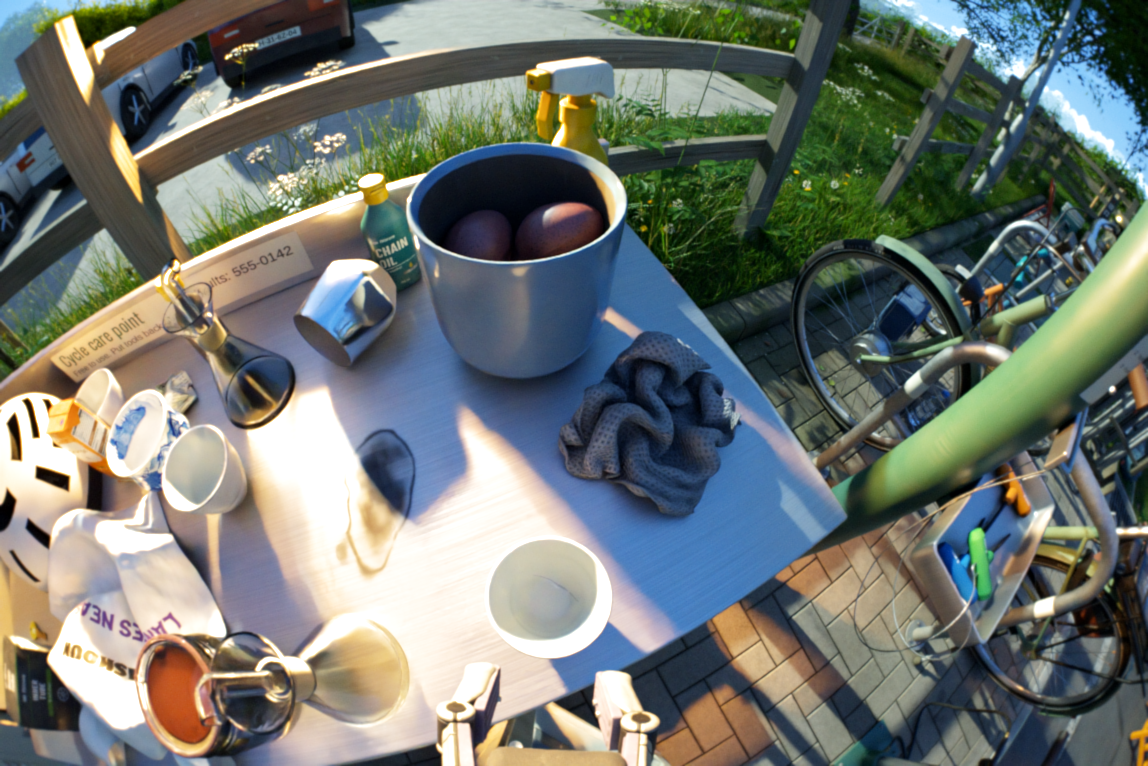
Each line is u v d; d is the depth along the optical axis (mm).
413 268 433
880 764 638
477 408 371
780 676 902
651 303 454
